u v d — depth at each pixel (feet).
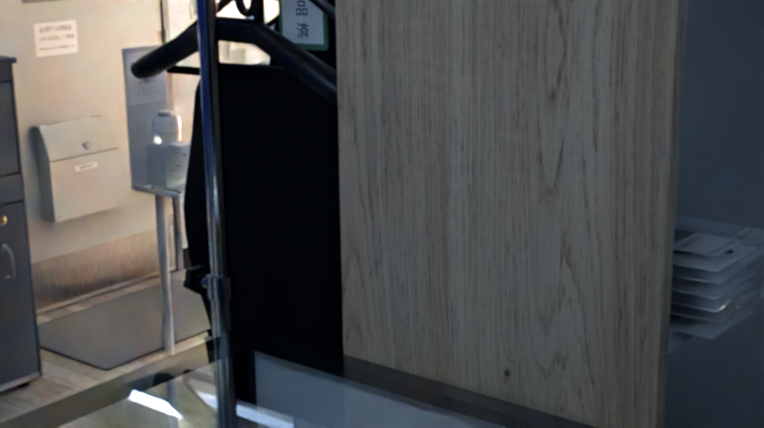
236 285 5.319
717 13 4.469
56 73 15.686
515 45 3.433
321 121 4.804
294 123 4.895
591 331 3.478
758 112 4.450
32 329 13.503
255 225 5.181
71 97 15.939
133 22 16.592
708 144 4.604
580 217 3.418
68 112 15.937
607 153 3.318
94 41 16.103
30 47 15.301
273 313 5.218
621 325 3.409
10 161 12.925
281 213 5.076
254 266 5.231
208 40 4.590
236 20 4.684
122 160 16.813
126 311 16.137
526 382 3.669
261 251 5.190
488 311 3.703
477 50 3.520
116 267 17.021
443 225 3.743
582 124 3.348
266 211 5.125
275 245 5.134
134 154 10.726
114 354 14.566
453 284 3.769
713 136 4.584
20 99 15.300
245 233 5.226
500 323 3.684
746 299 3.594
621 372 3.443
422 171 3.750
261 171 5.089
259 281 5.231
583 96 3.327
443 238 3.755
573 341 3.526
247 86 4.991
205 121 4.681
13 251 13.135
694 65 4.571
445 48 3.592
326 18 4.957
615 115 3.276
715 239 3.564
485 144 3.574
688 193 4.702
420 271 3.844
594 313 3.458
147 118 10.784
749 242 3.815
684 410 4.923
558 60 3.353
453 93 3.609
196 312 16.061
